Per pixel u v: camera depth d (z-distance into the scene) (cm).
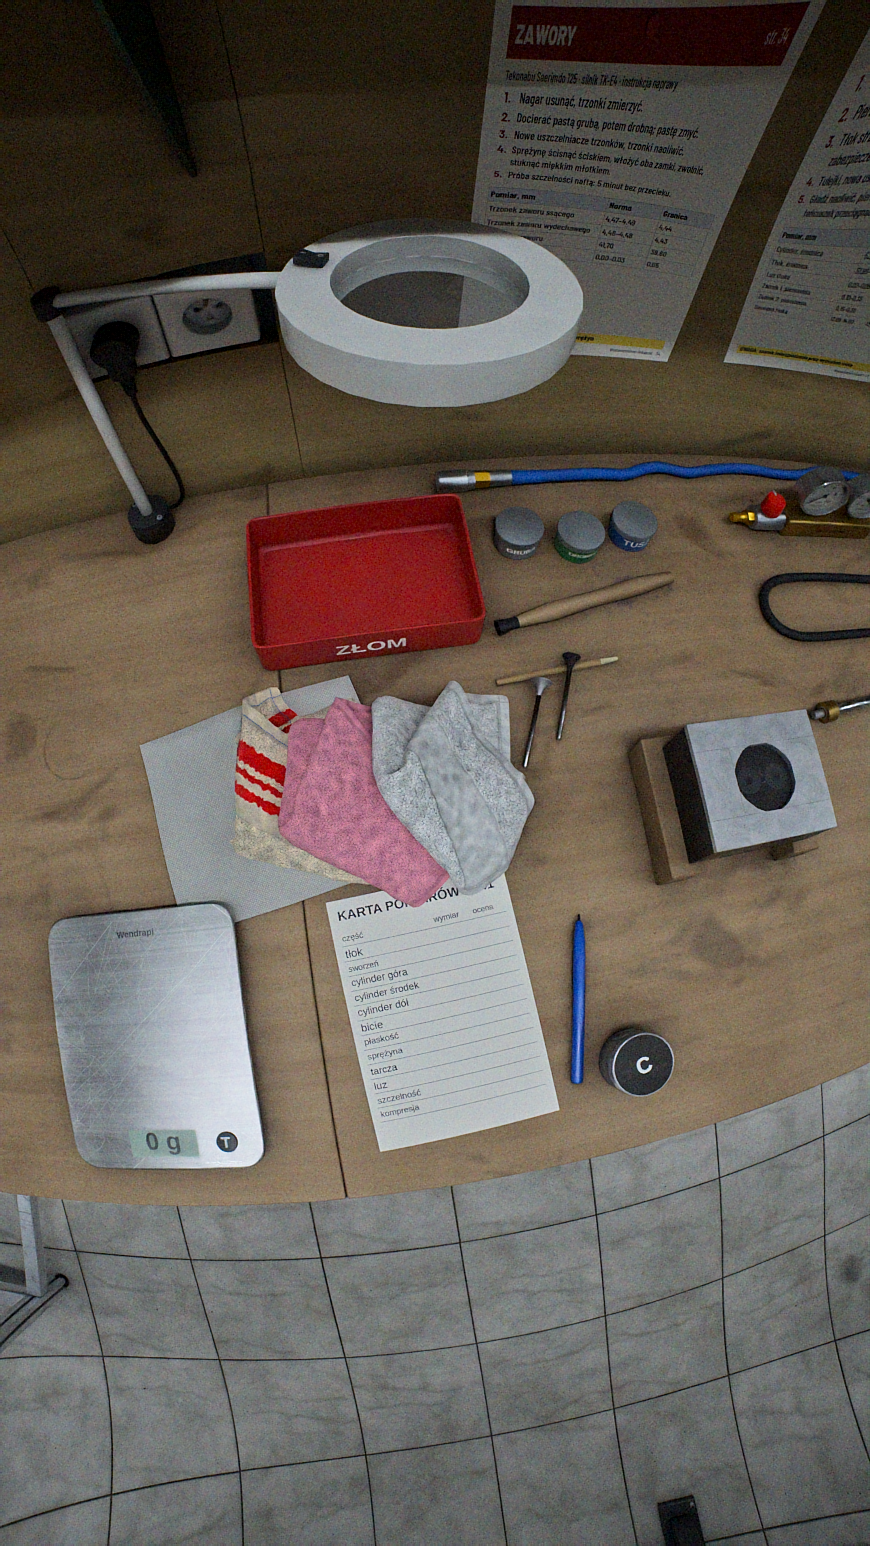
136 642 62.2
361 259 32.8
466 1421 109.7
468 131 31.4
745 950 55.1
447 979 54.3
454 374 29.3
